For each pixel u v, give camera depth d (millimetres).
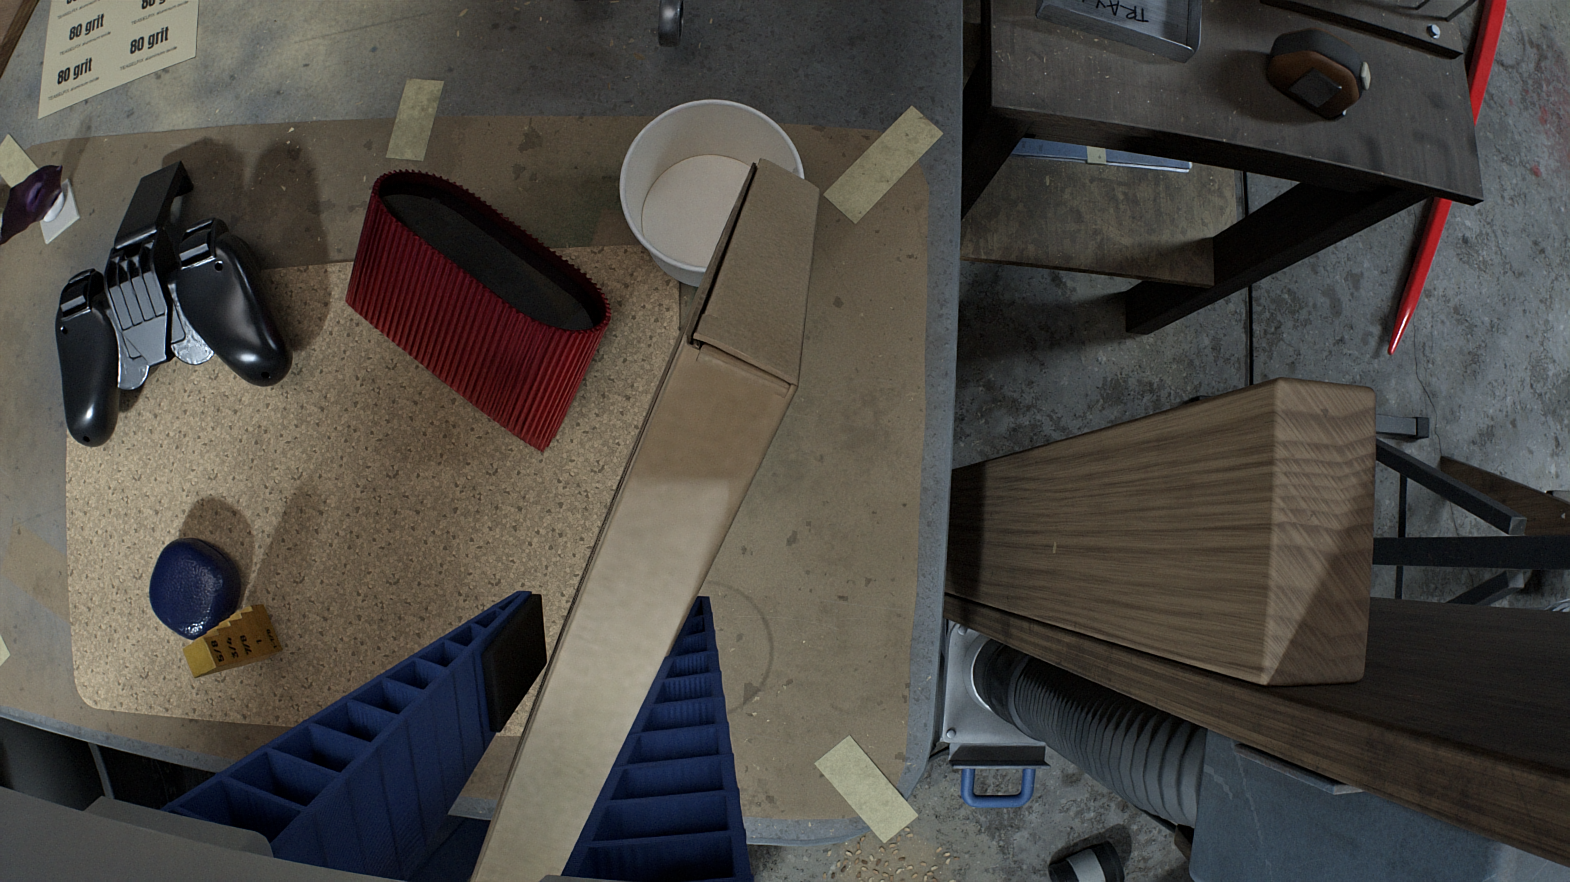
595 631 162
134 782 972
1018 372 1498
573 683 168
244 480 533
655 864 106
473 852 753
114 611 522
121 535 526
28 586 521
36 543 524
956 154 572
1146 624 363
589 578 158
